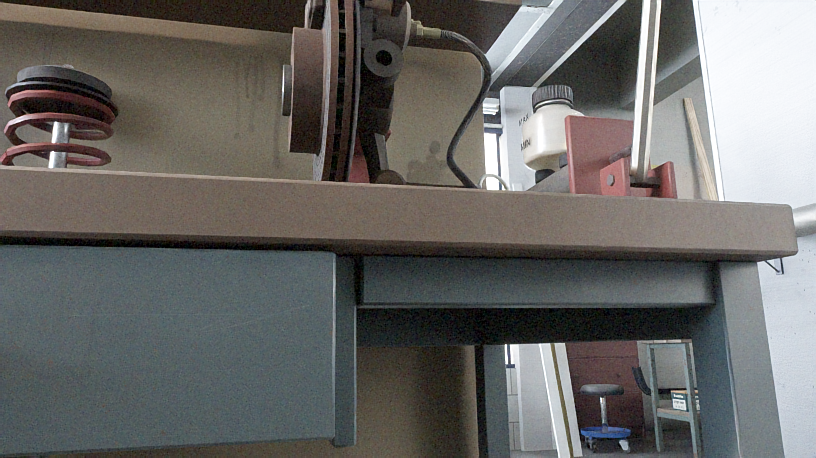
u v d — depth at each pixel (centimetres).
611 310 59.7
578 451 404.1
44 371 30.8
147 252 33.2
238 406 32.7
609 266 43.5
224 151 97.1
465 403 98.1
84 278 32.2
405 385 96.3
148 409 31.6
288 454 90.0
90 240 33.1
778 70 223.0
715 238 42.0
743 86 239.4
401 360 97.0
